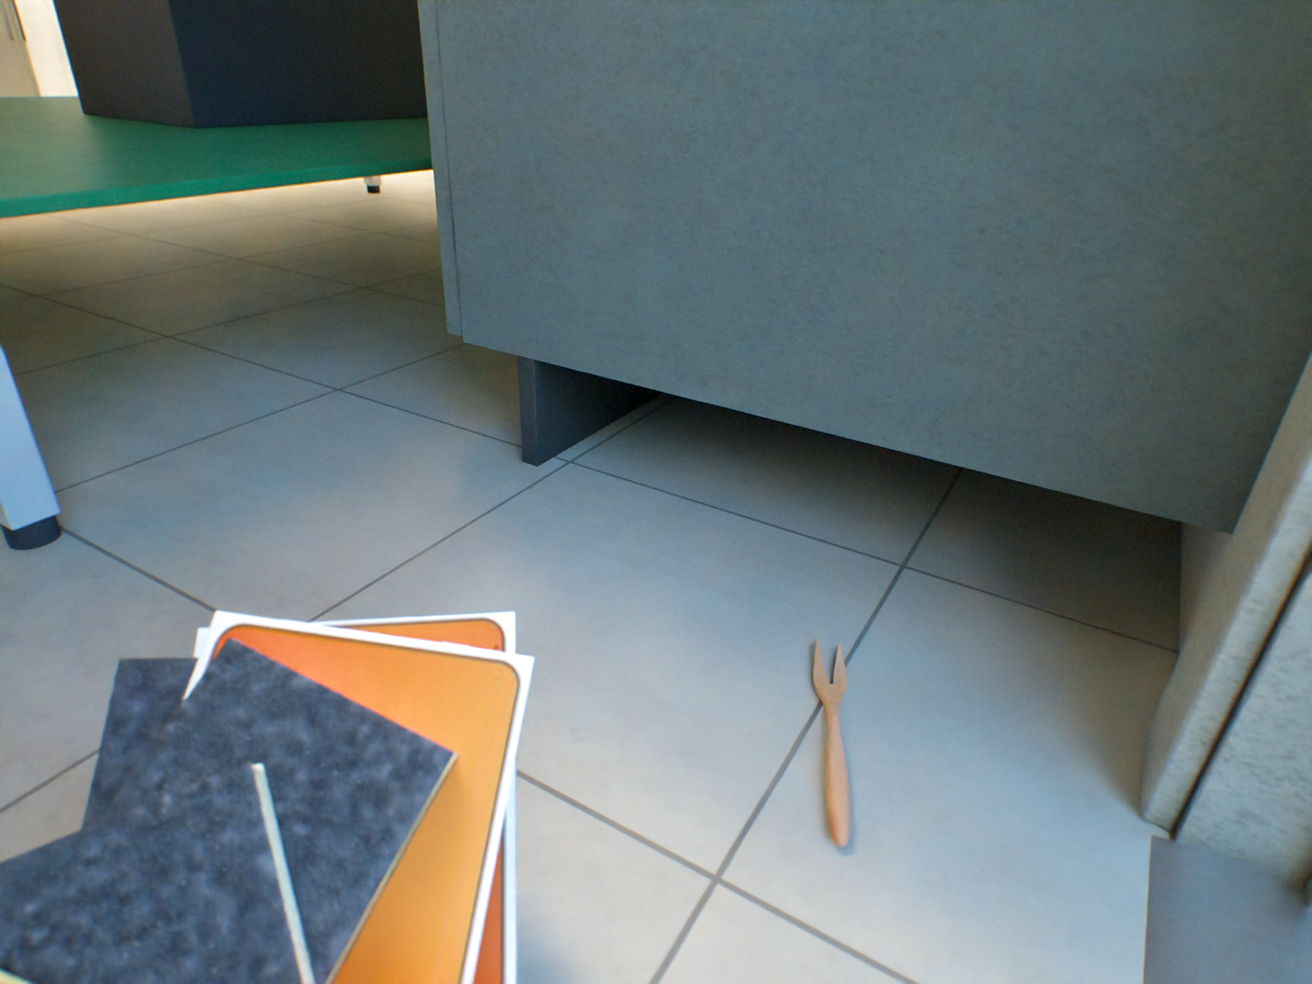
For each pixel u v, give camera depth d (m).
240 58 1.011
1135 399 0.454
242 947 0.255
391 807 0.287
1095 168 0.421
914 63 0.444
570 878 0.361
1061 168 0.428
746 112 0.501
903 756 0.433
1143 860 0.382
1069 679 0.494
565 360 0.653
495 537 0.611
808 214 0.506
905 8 0.436
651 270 0.579
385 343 1.000
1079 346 0.458
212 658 0.313
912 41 0.440
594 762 0.421
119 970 0.251
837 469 0.737
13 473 0.548
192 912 0.258
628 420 0.818
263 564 0.568
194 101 0.979
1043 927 0.350
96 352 0.932
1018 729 0.454
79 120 1.023
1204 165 0.398
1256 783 0.359
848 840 0.385
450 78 0.602
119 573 0.552
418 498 0.659
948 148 0.452
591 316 0.622
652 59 0.518
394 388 0.869
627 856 0.372
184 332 1.007
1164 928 0.350
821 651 0.508
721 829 0.387
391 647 0.320
